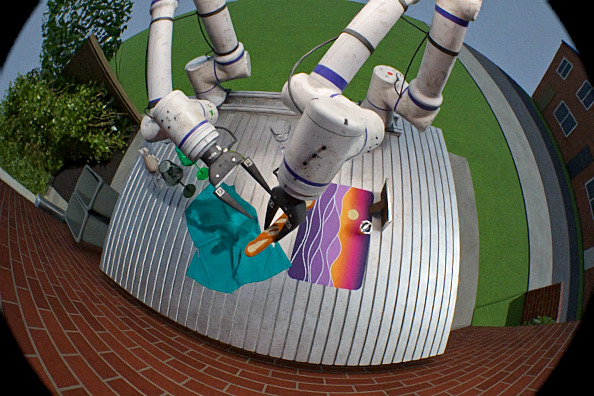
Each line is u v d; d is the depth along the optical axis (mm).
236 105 1075
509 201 1745
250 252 508
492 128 2367
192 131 401
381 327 623
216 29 600
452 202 830
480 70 3539
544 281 936
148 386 208
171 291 698
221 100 1075
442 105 2497
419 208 827
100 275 782
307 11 4438
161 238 800
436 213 812
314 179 336
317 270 739
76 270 554
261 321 669
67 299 273
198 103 461
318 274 732
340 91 424
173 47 3866
